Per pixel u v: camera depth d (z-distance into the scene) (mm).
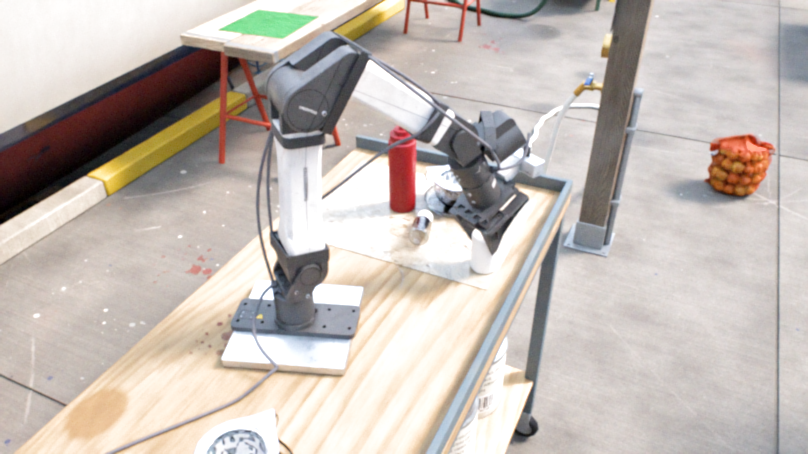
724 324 2216
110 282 2425
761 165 2772
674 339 2159
